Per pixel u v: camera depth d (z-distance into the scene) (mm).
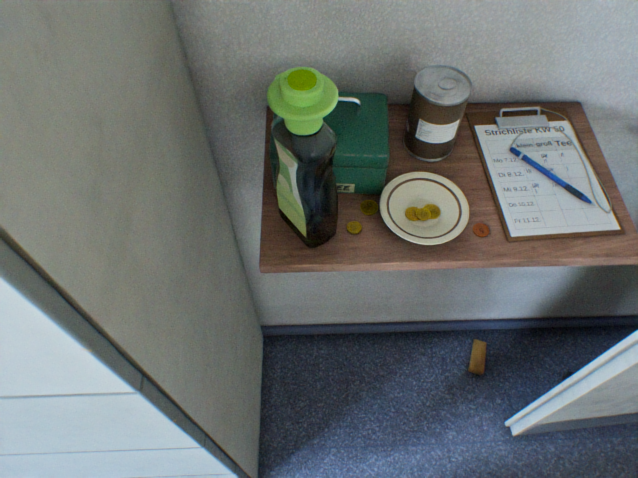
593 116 817
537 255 630
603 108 802
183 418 627
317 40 675
